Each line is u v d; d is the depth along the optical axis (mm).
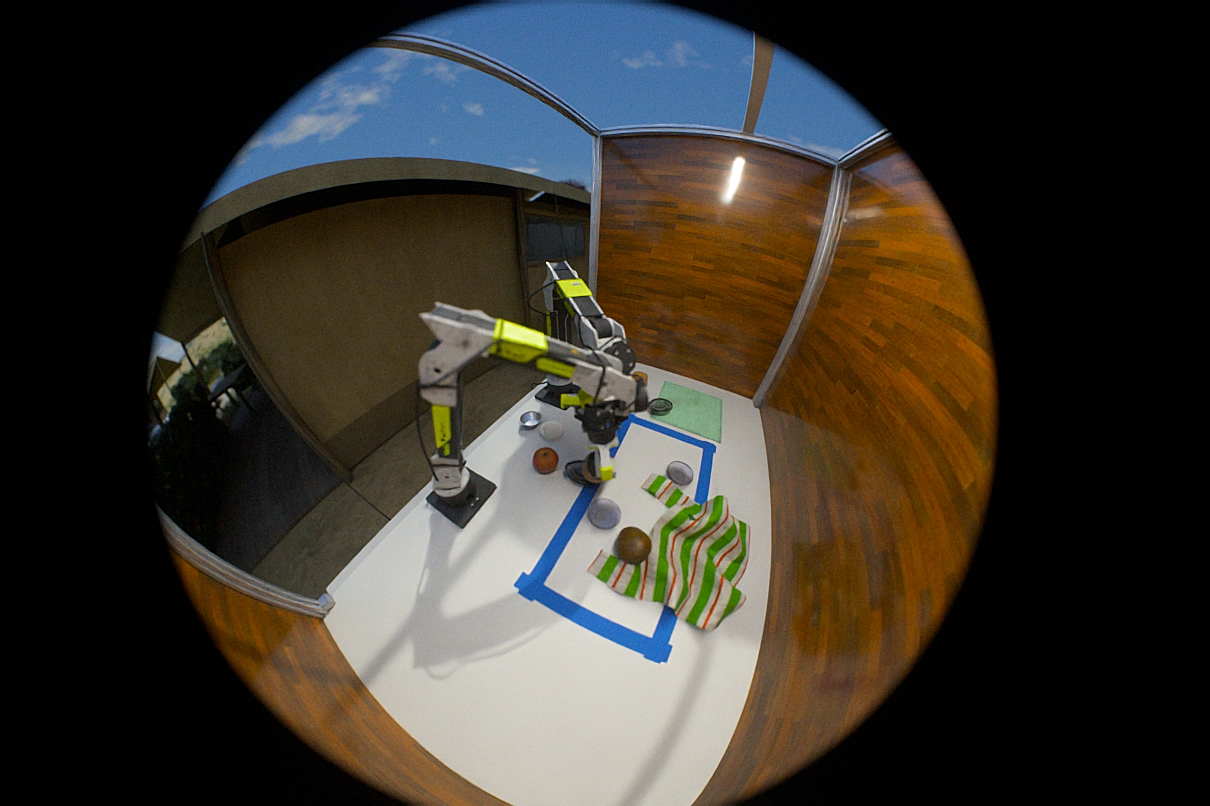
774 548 404
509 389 2368
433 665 253
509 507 533
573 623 343
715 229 588
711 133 363
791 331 621
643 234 721
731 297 702
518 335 304
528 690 244
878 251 193
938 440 90
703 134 381
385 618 300
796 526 363
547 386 839
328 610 268
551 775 115
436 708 190
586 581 407
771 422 681
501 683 249
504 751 147
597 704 226
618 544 419
